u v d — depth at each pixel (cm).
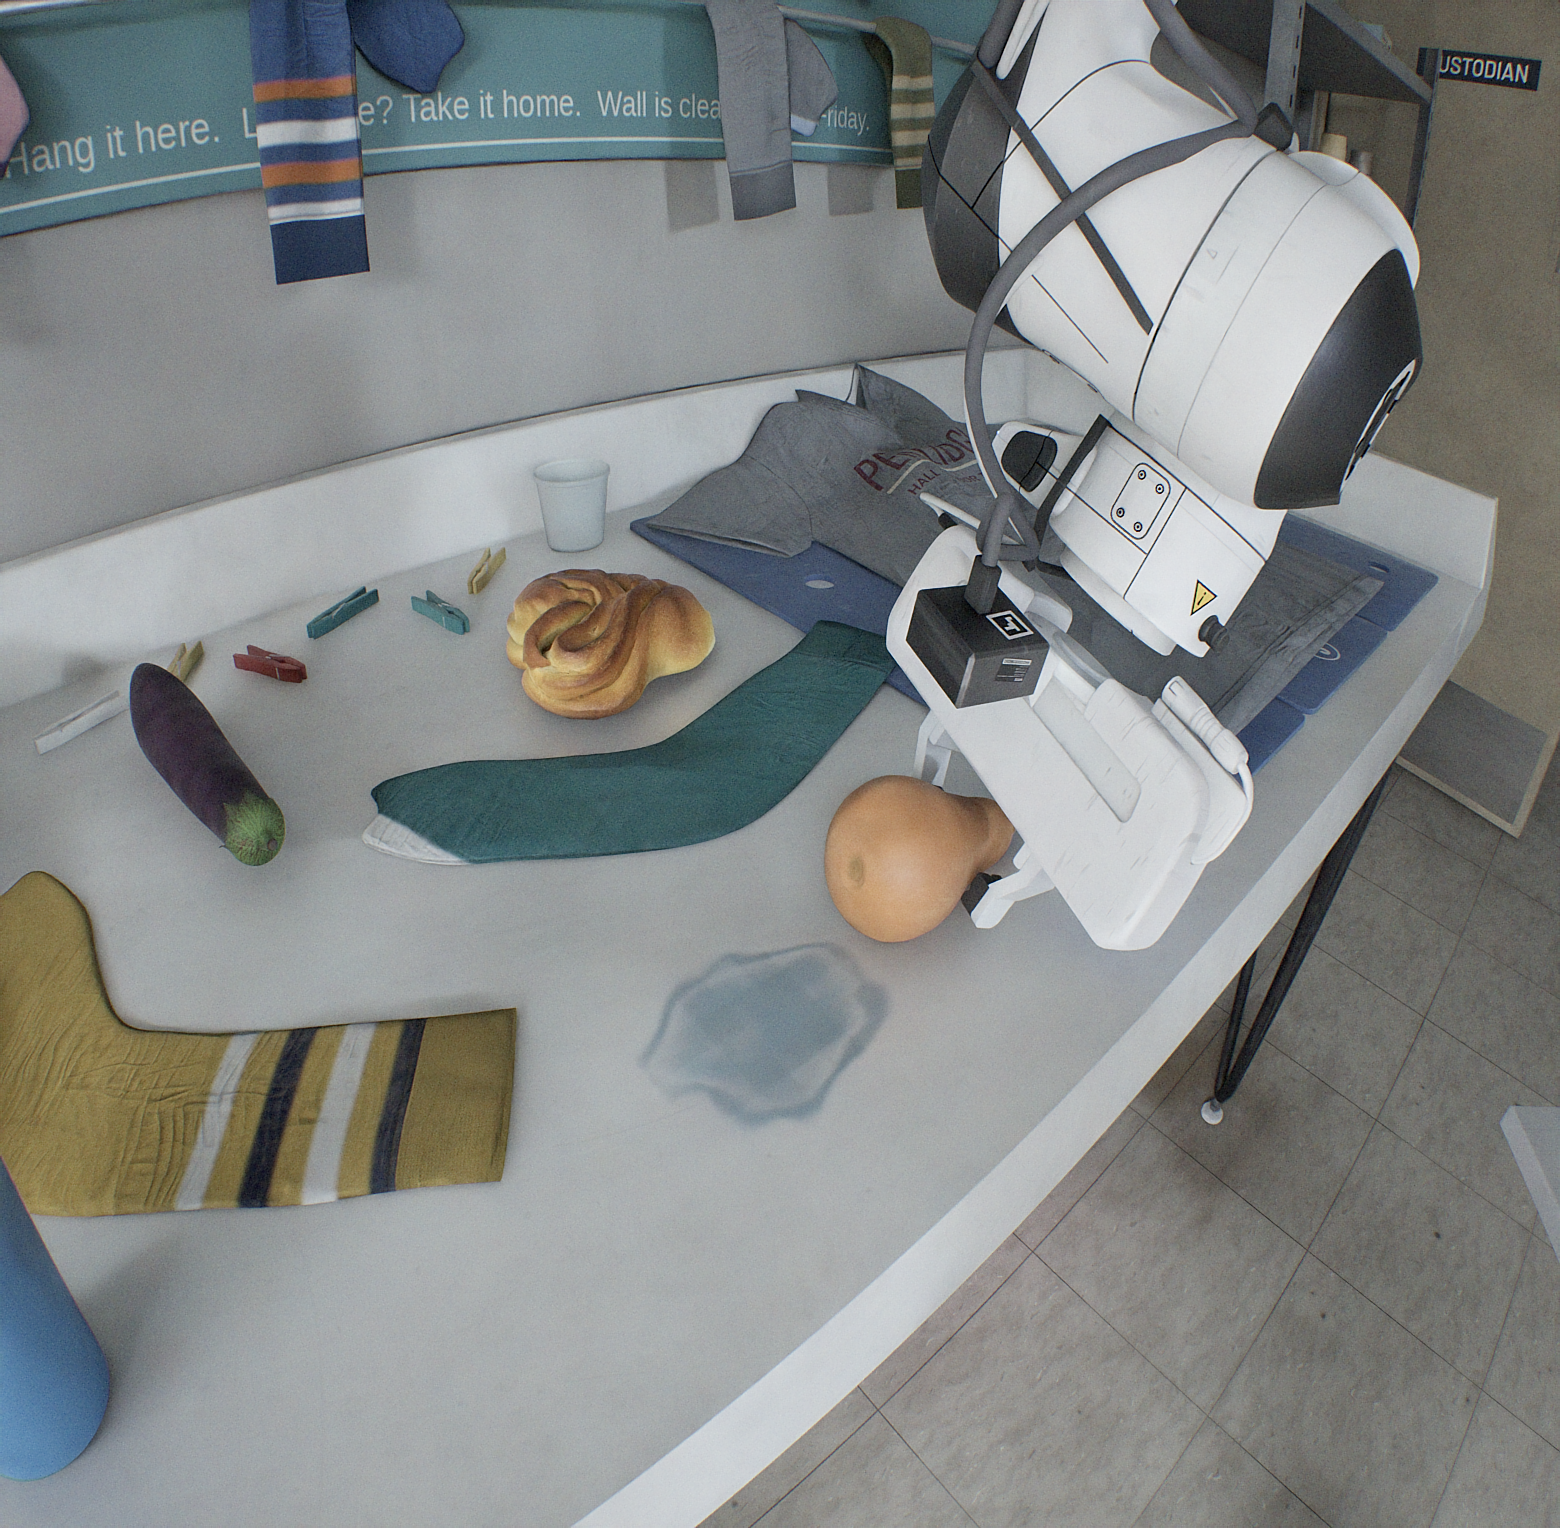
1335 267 21.6
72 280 59.1
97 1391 21.8
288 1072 33.8
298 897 43.1
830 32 94.0
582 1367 25.9
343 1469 22.5
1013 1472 90.4
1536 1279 99.9
